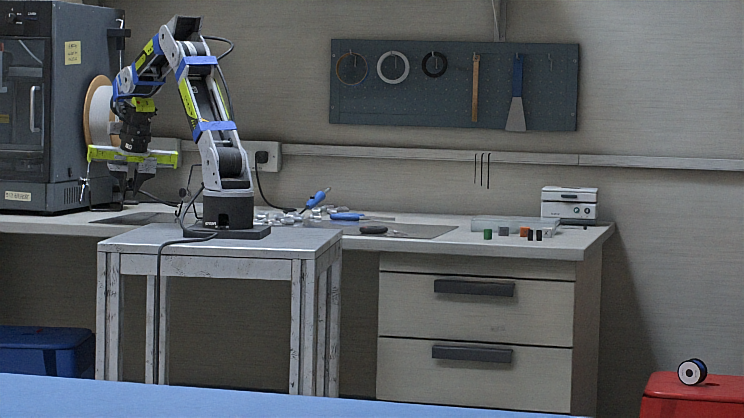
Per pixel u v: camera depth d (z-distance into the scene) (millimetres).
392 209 4019
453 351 3306
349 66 4004
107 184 3897
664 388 3289
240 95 4087
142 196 4163
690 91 3840
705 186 3847
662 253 3879
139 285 4117
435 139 3984
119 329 2887
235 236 2993
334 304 3234
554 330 3283
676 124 3852
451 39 3959
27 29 3592
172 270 2865
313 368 2866
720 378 3422
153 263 2867
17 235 4182
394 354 3361
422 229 3514
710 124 3835
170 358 4111
